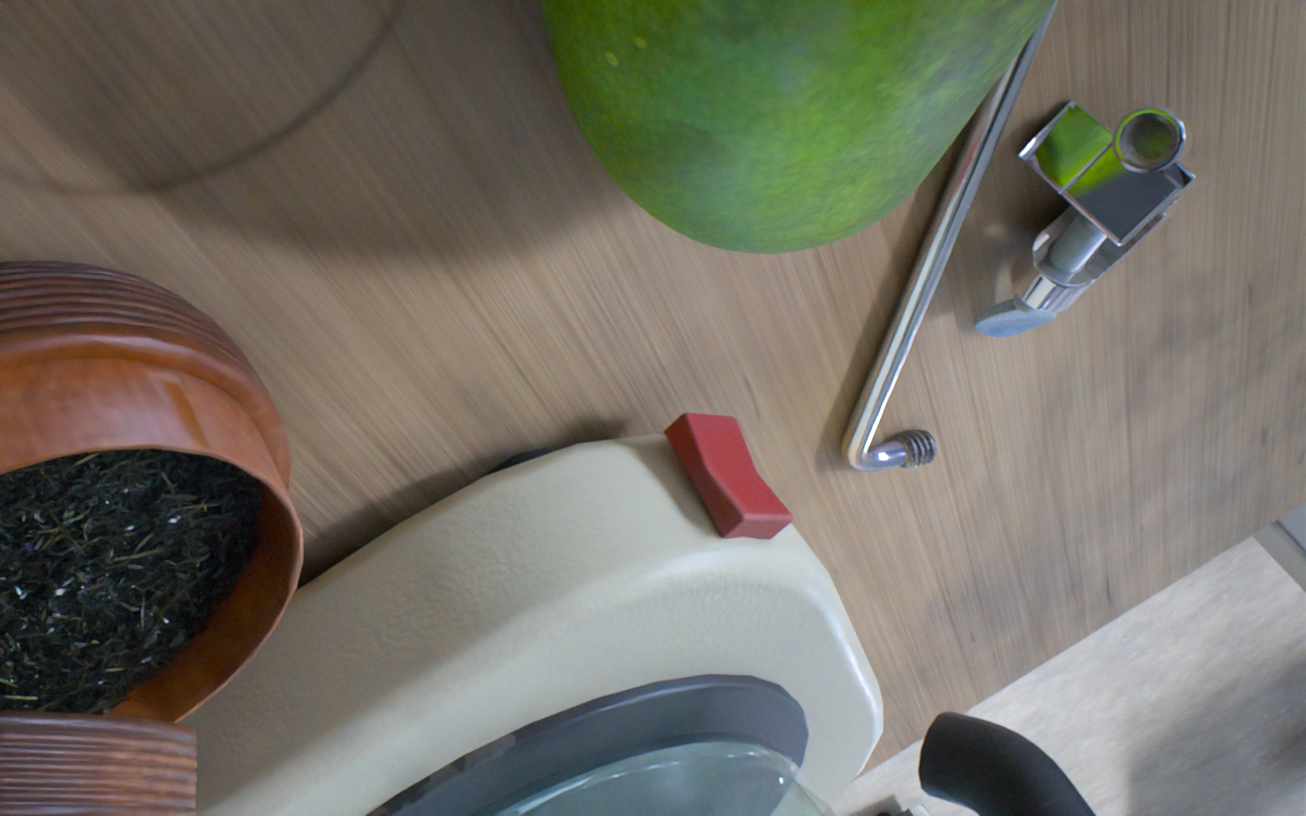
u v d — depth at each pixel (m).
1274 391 0.465
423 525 0.314
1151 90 0.330
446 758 0.318
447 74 0.248
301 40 0.232
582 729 0.327
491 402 0.314
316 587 0.317
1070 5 0.299
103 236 0.243
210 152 0.240
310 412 0.293
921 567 0.452
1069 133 0.319
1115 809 4.600
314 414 0.294
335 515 0.320
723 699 0.345
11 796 0.226
